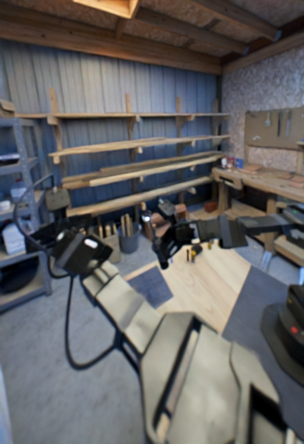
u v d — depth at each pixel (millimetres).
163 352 171
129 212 2337
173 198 2695
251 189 2472
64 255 285
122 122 2126
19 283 1424
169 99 2423
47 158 1759
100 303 220
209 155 2548
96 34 1716
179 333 186
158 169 1892
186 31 1719
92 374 956
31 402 866
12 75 1525
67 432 776
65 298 1392
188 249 798
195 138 2232
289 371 410
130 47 1911
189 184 2208
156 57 2092
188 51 2330
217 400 141
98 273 252
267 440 127
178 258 820
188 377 156
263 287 627
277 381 400
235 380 150
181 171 2379
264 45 2035
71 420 808
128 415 815
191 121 2689
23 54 1546
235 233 370
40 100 1653
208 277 712
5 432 639
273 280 653
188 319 200
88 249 282
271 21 1752
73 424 797
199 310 588
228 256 820
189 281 698
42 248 310
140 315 206
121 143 1749
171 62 2212
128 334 187
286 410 359
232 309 558
